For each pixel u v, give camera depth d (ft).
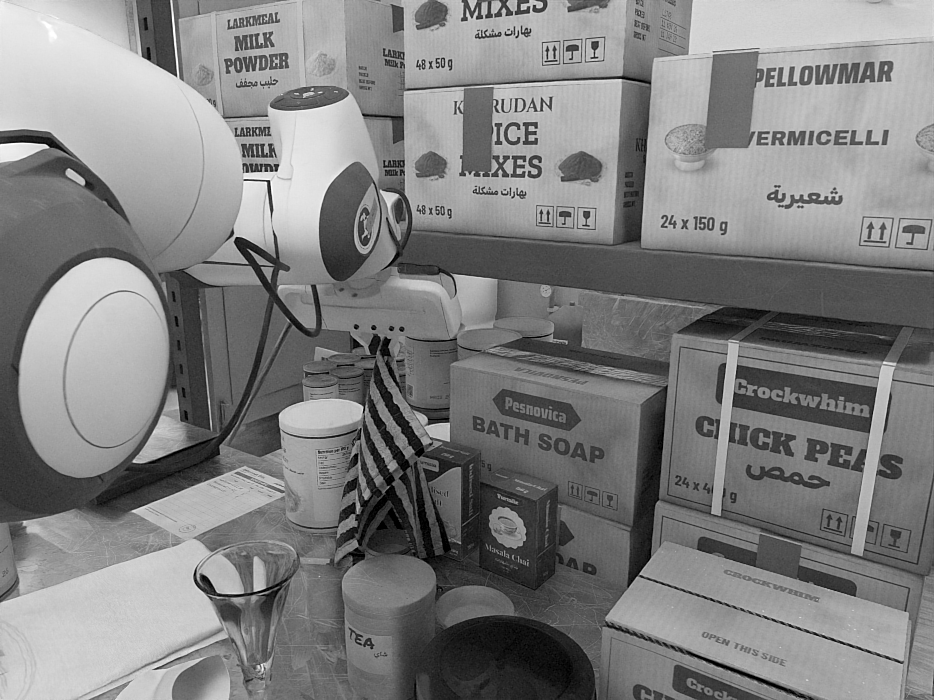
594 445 3.216
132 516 3.590
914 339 2.807
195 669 2.422
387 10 3.660
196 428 4.359
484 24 3.050
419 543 3.155
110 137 0.932
